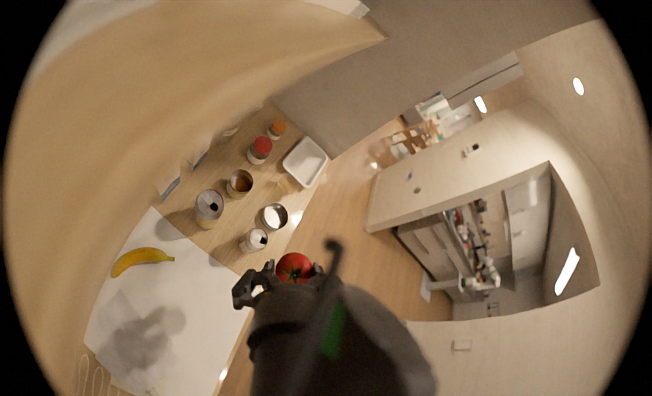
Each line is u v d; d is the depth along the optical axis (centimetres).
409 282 258.4
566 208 94.1
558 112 63.0
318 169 70.3
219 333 34.9
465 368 59.6
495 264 308.4
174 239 35.0
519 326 50.8
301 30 6.0
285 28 5.3
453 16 26.4
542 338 35.4
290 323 11.5
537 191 134.5
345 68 50.2
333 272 5.2
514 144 109.9
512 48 23.4
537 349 34.2
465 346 68.1
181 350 27.0
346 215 207.7
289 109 68.1
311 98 62.0
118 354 14.8
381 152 312.2
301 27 6.1
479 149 141.2
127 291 23.1
